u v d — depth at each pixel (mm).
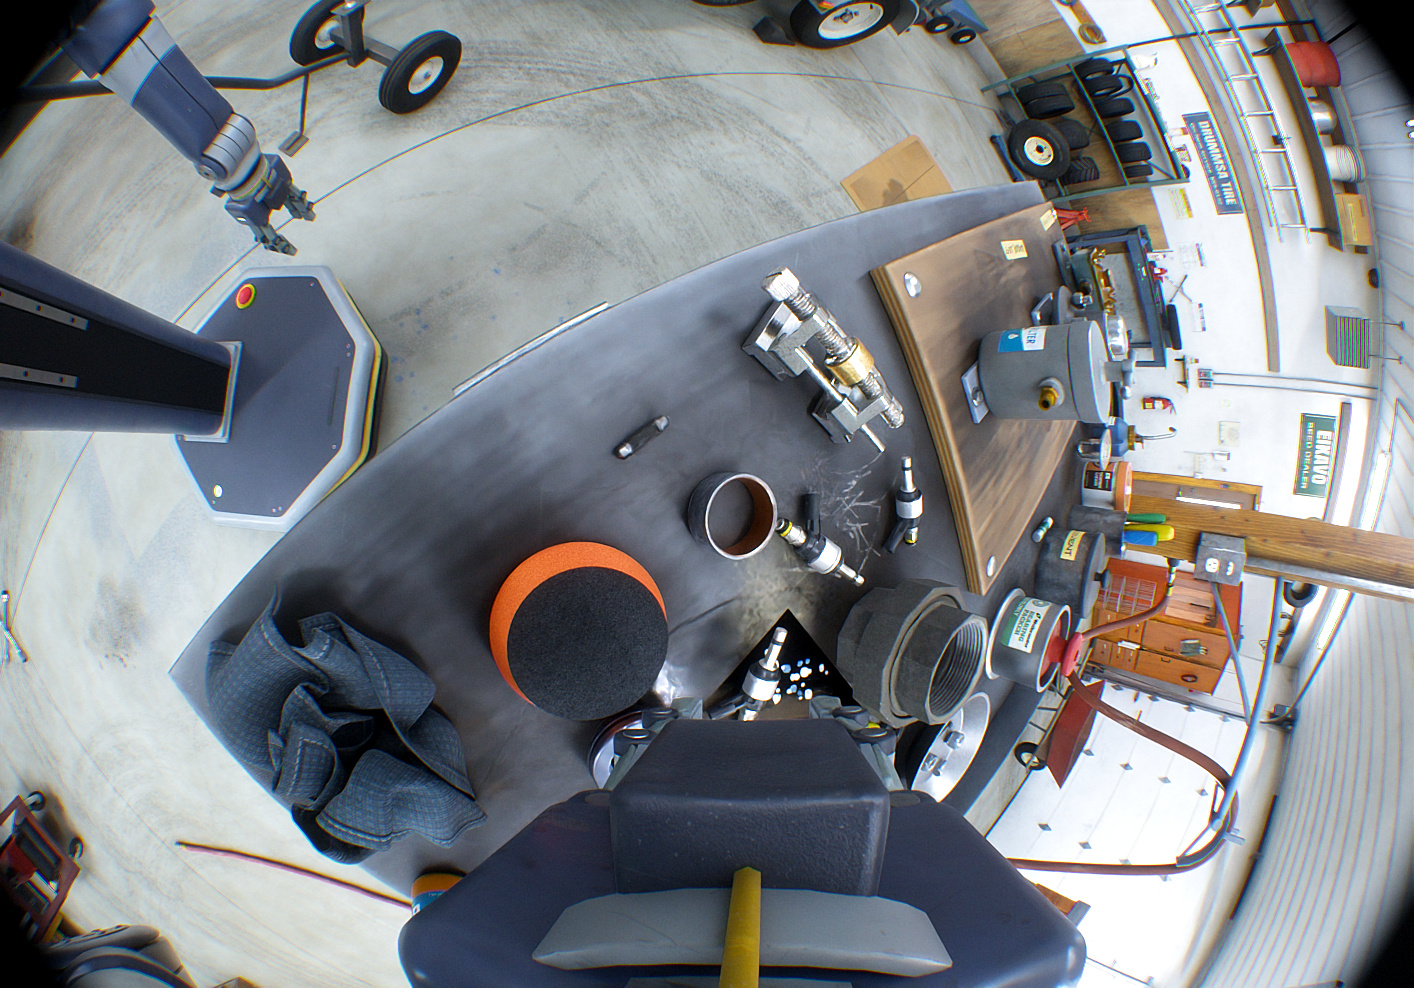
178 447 383
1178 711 2749
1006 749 457
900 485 328
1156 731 454
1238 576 389
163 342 220
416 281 804
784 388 266
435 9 560
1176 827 1743
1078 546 462
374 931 736
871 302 297
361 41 394
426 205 773
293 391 521
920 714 250
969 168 1859
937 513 358
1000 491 384
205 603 570
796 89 1232
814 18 976
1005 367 305
